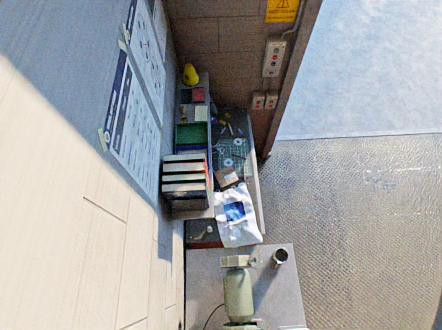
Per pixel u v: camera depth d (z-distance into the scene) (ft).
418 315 6.645
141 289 2.134
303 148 9.017
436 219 7.825
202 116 4.362
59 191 1.111
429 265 7.211
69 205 1.179
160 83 3.326
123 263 1.782
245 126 5.680
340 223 7.778
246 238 4.552
